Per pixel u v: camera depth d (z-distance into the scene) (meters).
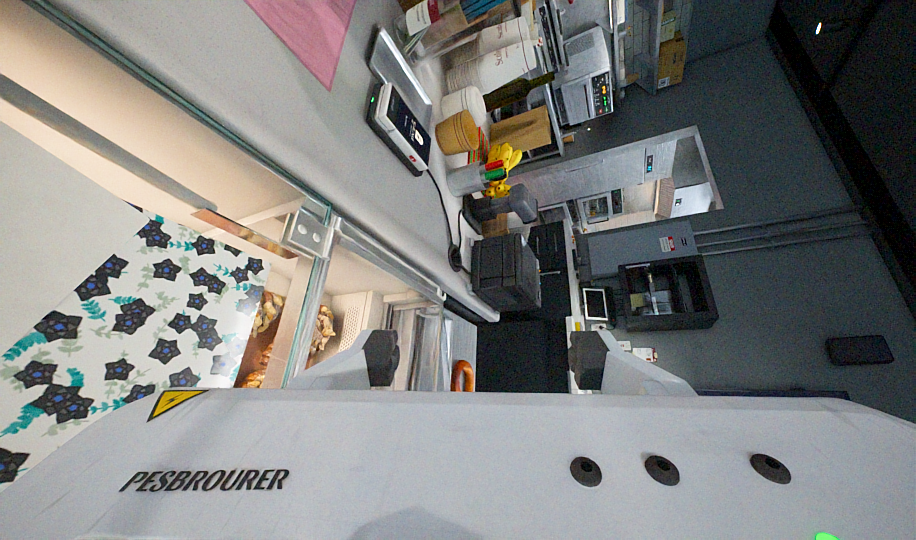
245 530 0.055
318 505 0.058
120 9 0.254
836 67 2.149
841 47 2.130
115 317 0.217
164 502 0.059
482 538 0.052
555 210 4.801
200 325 0.261
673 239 2.566
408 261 0.597
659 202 5.122
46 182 0.198
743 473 0.061
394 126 0.527
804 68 2.512
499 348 2.214
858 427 0.070
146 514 0.058
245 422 0.076
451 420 0.075
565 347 2.018
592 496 0.058
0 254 0.179
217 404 0.082
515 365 2.119
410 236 0.587
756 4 2.757
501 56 0.775
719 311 2.339
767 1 2.733
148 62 0.267
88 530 0.055
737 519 0.054
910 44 1.686
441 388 0.741
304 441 0.071
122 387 0.216
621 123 3.322
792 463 0.063
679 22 2.911
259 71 0.357
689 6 2.795
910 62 1.699
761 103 2.760
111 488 0.062
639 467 0.063
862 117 2.048
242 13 0.347
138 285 0.230
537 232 2.772
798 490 0.058
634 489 0.059
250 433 0.073
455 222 0.773
